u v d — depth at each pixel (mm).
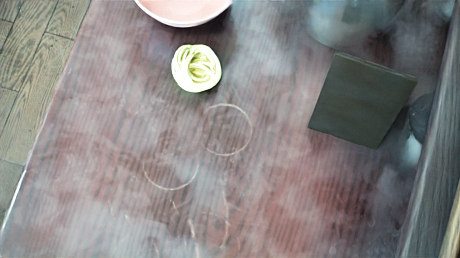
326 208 842
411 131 874
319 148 863
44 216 826
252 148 860
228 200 841
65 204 831
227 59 892
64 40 1836
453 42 554
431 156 525
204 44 897
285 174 853
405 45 908
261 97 879
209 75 872
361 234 835
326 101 799
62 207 830
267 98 879
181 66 863
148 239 824
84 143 854
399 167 861
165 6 900
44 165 844
